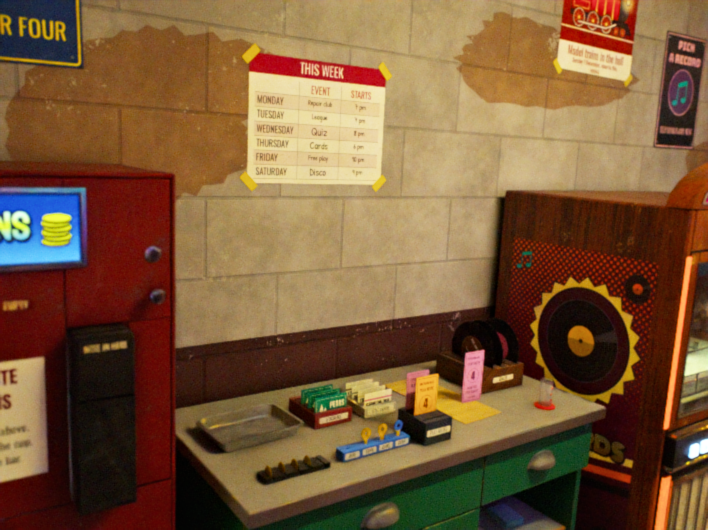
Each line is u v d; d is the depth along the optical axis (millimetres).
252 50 1619
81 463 1084
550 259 2030
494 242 2225
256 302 1746
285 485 1297
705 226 1712
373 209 1913
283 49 1667
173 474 1242
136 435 1185
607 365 1887
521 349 2148
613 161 2524
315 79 1732
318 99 1747
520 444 1608
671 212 1705
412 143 1953
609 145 2493
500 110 2136
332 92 1768
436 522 1523
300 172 1753
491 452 1551
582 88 2348
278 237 1750
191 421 1572
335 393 1634
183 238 1601
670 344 1728
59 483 1122
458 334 1975
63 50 1381
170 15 1495
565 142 2346
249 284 1725
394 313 2026
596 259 1896
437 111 1987
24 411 1069
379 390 1706
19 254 1023
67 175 1048
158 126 1521
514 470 1655
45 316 1064
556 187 2359
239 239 1687
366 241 1918
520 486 1680
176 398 1662
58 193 1041
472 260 2180
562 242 1990
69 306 1082
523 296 2127
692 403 1880
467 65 2023
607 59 2399
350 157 1836
